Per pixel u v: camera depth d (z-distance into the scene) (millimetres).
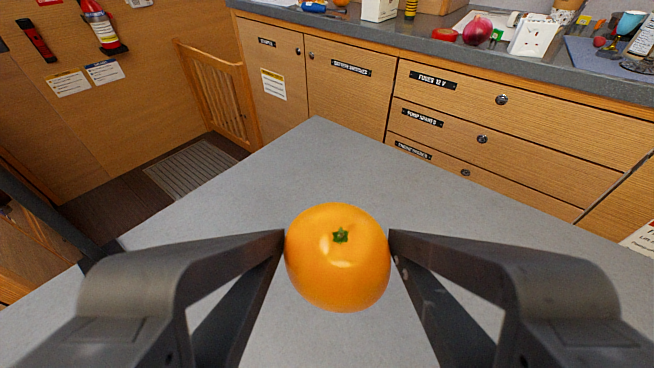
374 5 819
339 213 110
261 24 1055
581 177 646
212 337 79
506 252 64
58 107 1332
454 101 739
